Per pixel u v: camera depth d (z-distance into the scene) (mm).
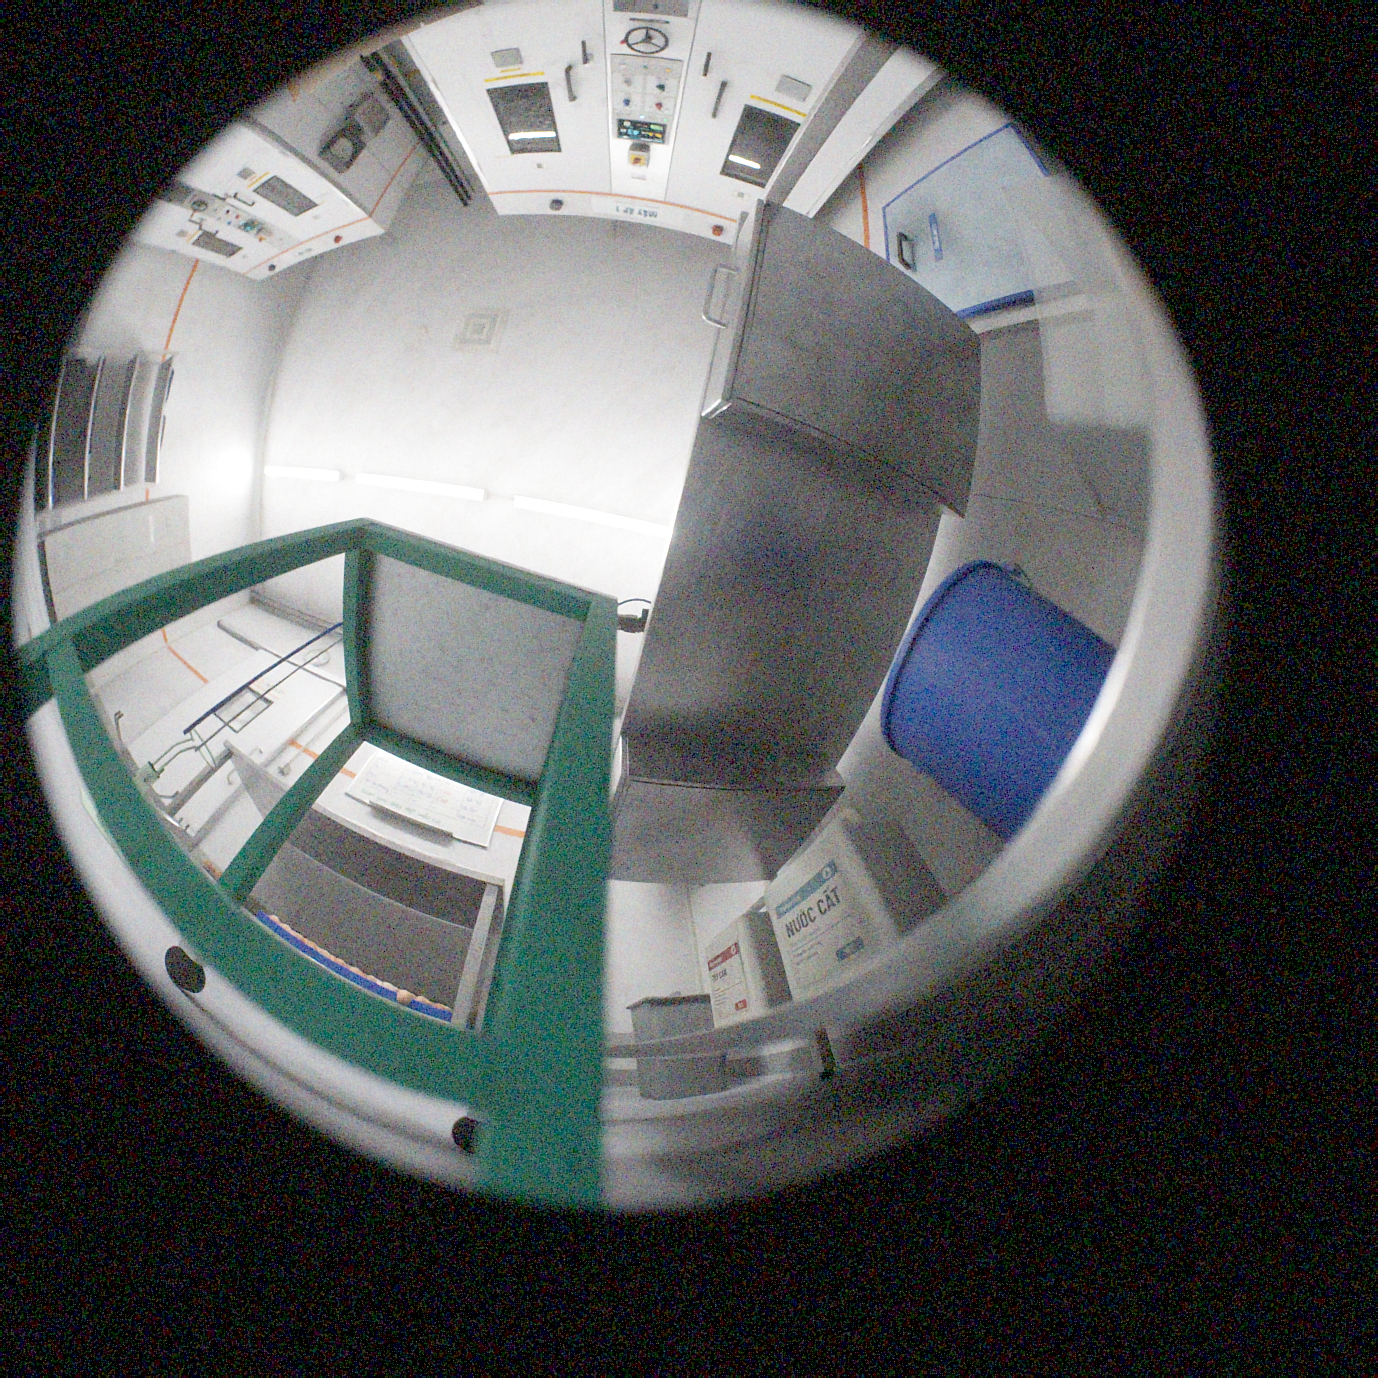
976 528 565
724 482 624
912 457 470
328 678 2378
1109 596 190
